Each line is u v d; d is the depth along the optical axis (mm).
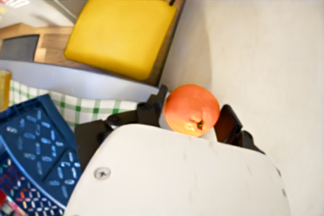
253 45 138
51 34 588
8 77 107
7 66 103
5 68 101
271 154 93
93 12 308
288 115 82
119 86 181
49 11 305
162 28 387
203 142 52
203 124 102
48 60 658
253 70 140
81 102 174
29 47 542
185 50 455
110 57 386
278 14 75
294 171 58
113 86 180
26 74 130
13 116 74
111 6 314
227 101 190
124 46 380
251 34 140
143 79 457
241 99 160
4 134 50
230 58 195
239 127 83
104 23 337
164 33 409
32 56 585
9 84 116
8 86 114
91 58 373
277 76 99
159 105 85
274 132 97
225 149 50
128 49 387
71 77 160
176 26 722
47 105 143
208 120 101
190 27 450
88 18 314
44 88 151
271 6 82
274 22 88
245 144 67
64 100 166
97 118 188
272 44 101
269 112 109
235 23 178
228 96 190
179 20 698
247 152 51
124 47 382
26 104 103
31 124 99
